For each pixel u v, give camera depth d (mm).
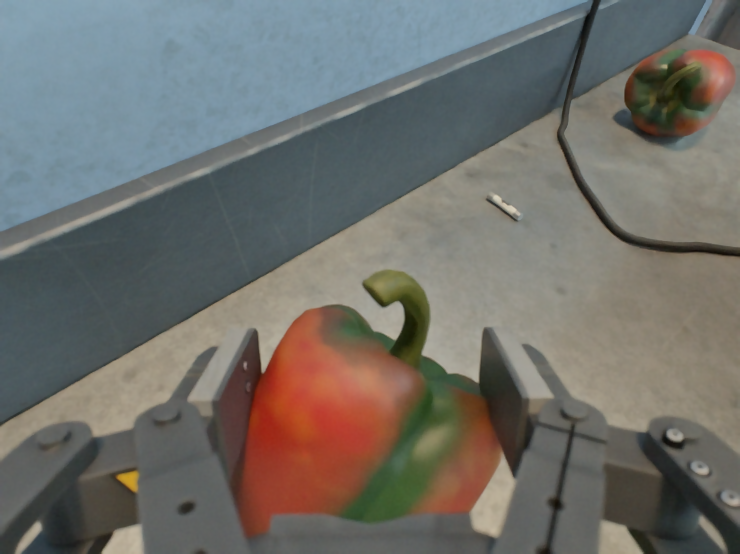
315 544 67
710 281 319
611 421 247
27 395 229
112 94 194
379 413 113
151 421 92
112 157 209
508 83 372
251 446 122
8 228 193
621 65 518
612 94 492
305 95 263
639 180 392
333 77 269
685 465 80
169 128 219
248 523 119
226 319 277
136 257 226
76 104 187
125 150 211
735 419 252
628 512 90
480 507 216
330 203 305
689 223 359
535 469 73
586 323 290
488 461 125
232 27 212
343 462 113
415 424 119
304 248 314
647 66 409
